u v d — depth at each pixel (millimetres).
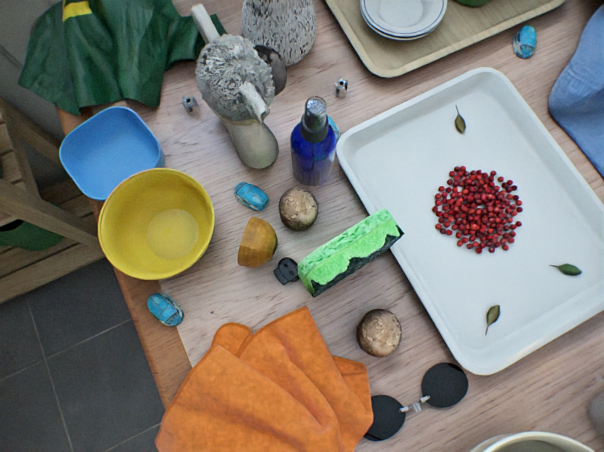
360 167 474
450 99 493
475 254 446
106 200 408
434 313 411
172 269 429
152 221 457
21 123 806
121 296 1153
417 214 459
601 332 426
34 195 720
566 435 401
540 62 511
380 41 517
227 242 454
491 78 486
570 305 428
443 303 433
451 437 401
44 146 895
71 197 1067
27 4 641
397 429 399
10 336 1126
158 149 464
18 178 705
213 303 436
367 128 467
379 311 406
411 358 421
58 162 967
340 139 461
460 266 443
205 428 398
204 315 433
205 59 358
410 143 481
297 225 434
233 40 356
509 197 457
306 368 399
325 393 395
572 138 484
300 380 395
